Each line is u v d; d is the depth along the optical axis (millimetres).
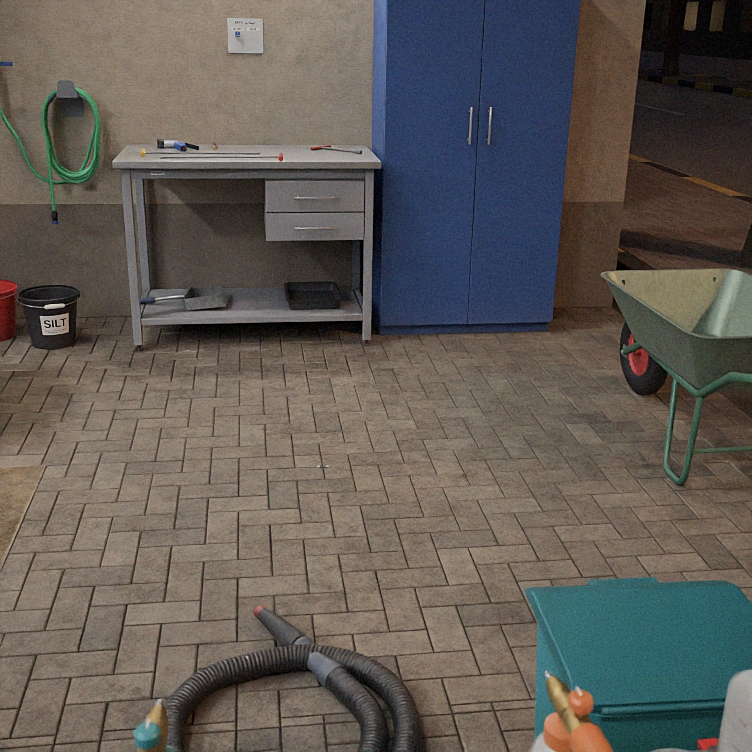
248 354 4538
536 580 2764
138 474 3345
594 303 5401
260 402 3978
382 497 3213
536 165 4604
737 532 3043
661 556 2892
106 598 2627
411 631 2515
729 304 3851
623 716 1517
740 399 4135
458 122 4481
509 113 4498
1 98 4606
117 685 2289
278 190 4362
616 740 1550
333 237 4473
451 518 3088
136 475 3330
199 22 4603
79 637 2463
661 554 2912
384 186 4542
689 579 2776
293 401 3996
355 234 4482
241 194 4921
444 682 2327
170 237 4951
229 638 2471
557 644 1625
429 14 4293
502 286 4801
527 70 4438
